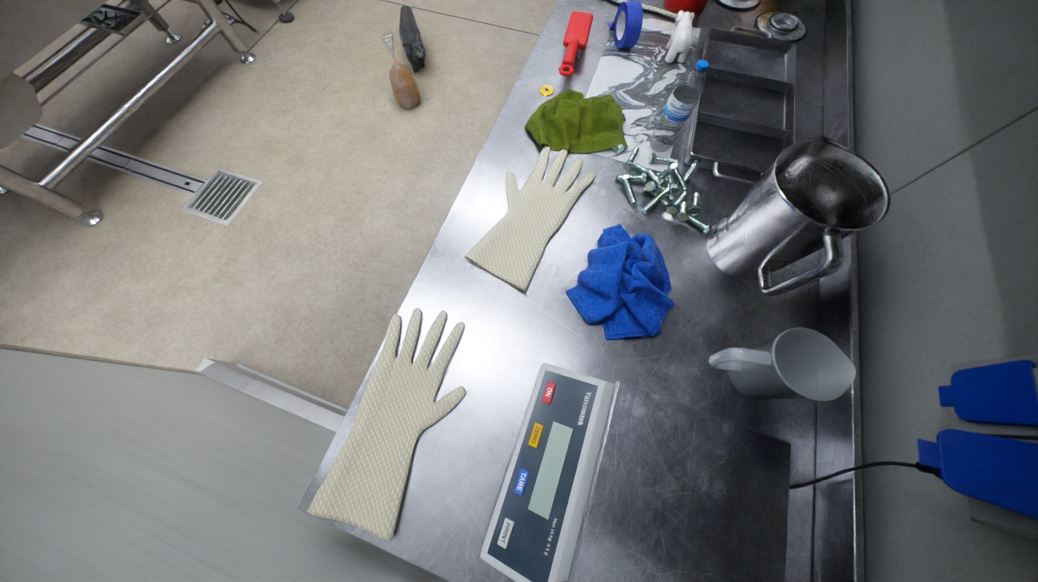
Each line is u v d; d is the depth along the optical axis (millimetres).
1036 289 357
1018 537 314
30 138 1944
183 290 1572
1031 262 368
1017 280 374
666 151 704
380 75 2111
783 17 854
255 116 1989
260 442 815
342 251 1641
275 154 1878
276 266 1614
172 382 1022
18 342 1487
